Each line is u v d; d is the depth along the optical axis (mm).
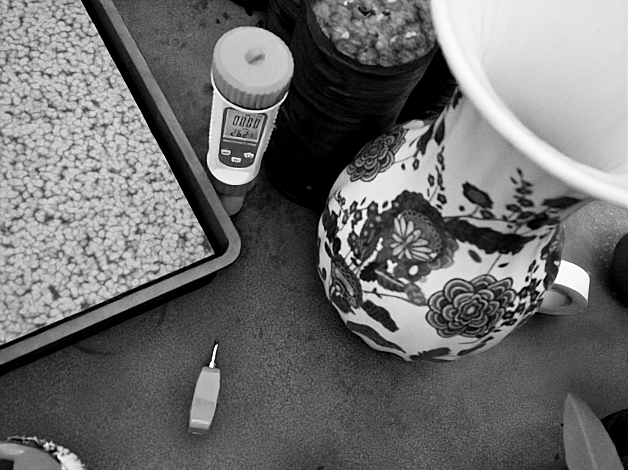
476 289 377
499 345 537
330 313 520
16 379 460
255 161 456
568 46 340
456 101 321
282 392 489
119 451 451
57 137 475
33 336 407
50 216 454
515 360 534
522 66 352
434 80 543
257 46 384
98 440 452
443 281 375
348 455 481
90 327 419
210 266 446
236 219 535
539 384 531
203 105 570
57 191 461
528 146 233
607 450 332
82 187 466
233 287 512
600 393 539
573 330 557
